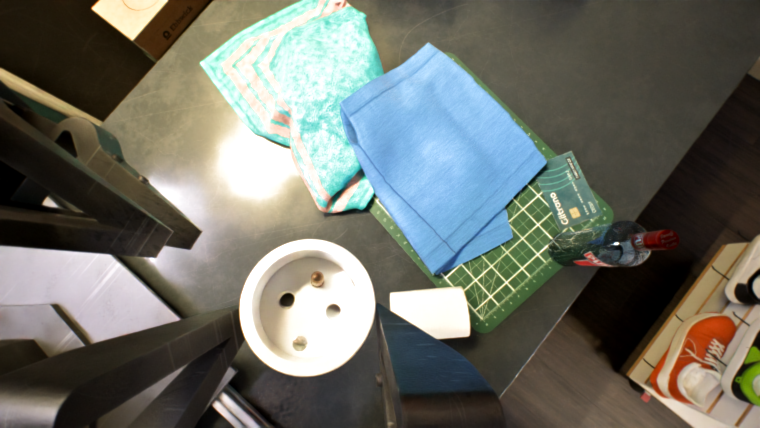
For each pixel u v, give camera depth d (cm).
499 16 44.7
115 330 39.9
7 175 14.2
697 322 97.8
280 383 40.4
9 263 41.9
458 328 34.8
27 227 9.0
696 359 91.8
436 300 35.5
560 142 42.0
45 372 7.3
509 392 135.2
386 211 42.0
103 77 147.9
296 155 40.8
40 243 9.2
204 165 44.7
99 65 143.5
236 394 39.9
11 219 8.8
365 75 40.4
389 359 8.5
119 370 7.8
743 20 42.5
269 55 44.7
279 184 43.7
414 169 41.7
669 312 135.1
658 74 42.3
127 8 124.6
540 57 43.6
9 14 111.6
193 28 47.5
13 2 110.6
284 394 40.2
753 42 42.0
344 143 40.4
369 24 45.8
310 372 11.3
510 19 44.6
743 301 96.3
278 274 13.4
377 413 39.2
